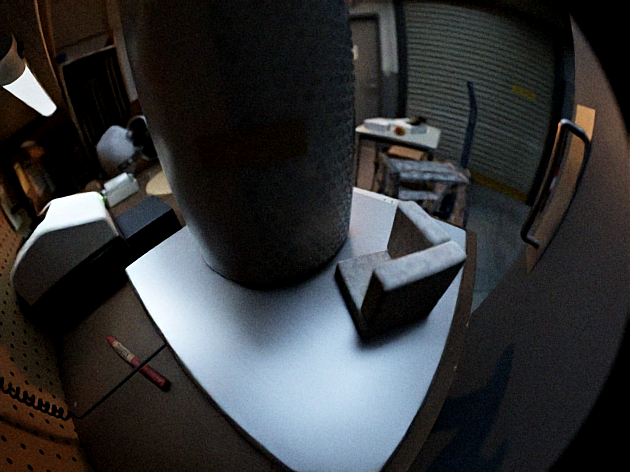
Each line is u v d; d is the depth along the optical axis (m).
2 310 0.129
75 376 0.187
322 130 0.132
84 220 0.246
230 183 0.138
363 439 0.093
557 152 0.120
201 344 0.169
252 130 0.116
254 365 0.151
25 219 0.329
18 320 0.157
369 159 2.728
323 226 0.184
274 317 0.183
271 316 0.184
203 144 0.122
